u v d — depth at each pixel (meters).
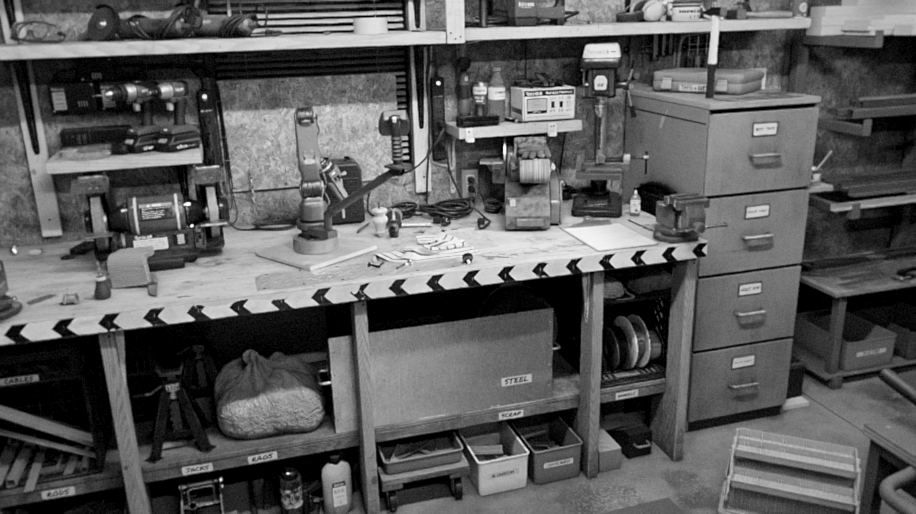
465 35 2.703
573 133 3.235
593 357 2.643
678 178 2.921
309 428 2.545
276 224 2.938
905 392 1.425
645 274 2.795
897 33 3.138
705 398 3.036
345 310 2.843
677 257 2.590
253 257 2.552
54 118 2.666
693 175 2.823
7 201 2.697
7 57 2.311
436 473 2.615
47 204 2.719
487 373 2.652
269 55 6.724
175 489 2.791
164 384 2.432
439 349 2.574
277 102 2.851
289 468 2.553
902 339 3.506
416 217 2.994
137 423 2.650
